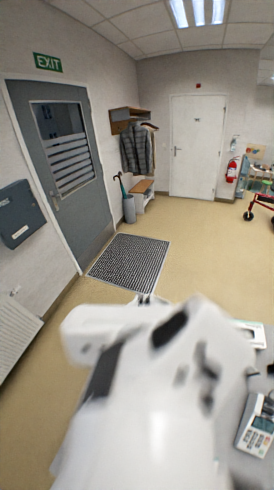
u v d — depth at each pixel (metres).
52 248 1.387
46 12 0.560
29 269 1.175
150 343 0.082
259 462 0.213
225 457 0.253
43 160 1.080
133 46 1.396
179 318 0.083
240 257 1.813
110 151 1.933
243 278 1.570
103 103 1.534
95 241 2.039
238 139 2.130
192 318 0.075
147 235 2.361
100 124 1.603
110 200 2.212
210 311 0.075
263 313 1.224
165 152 2.809
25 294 1.159
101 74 1.337
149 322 0.142
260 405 0.310
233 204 2.891
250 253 1.839
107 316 0.177
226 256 1.859
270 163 3.664
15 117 0.765
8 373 0.983
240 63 1.386
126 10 0.744
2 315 0.890
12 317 0.969
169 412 0.051
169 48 1.469
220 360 0.071
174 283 1.656
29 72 0.715
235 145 2.158
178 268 1.811
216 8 0.660
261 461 0.213
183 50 1.509
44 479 0.443
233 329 0.075
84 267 1.908
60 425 0.734
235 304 1.358
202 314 0.074
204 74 1.686
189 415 0.051
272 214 2.503
